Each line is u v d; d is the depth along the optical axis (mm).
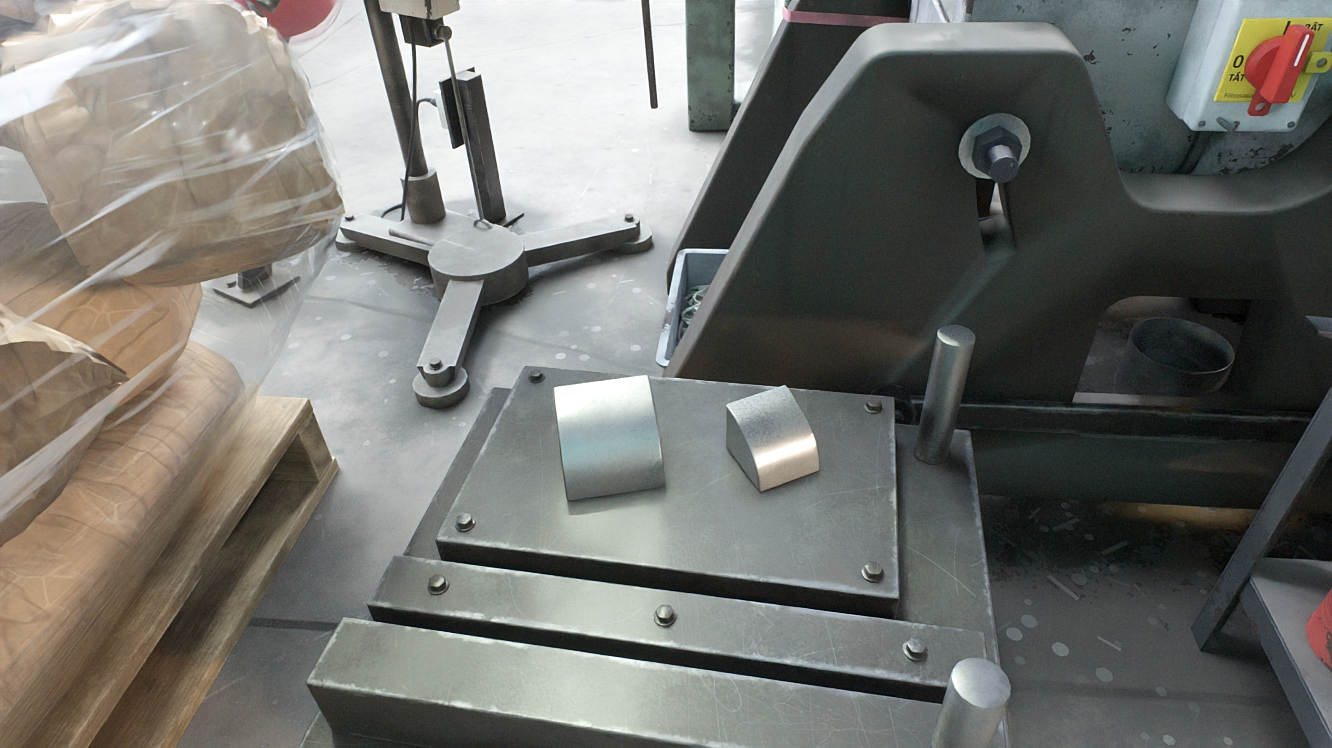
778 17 2583
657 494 720
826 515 694
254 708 910
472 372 1353
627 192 1822
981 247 827
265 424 1068
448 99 1565
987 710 465
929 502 767
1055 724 859
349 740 612
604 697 559
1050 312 863
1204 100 746
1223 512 1065
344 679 578
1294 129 821
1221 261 806
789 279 875
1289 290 817
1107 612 959
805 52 1205
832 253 850
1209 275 817
